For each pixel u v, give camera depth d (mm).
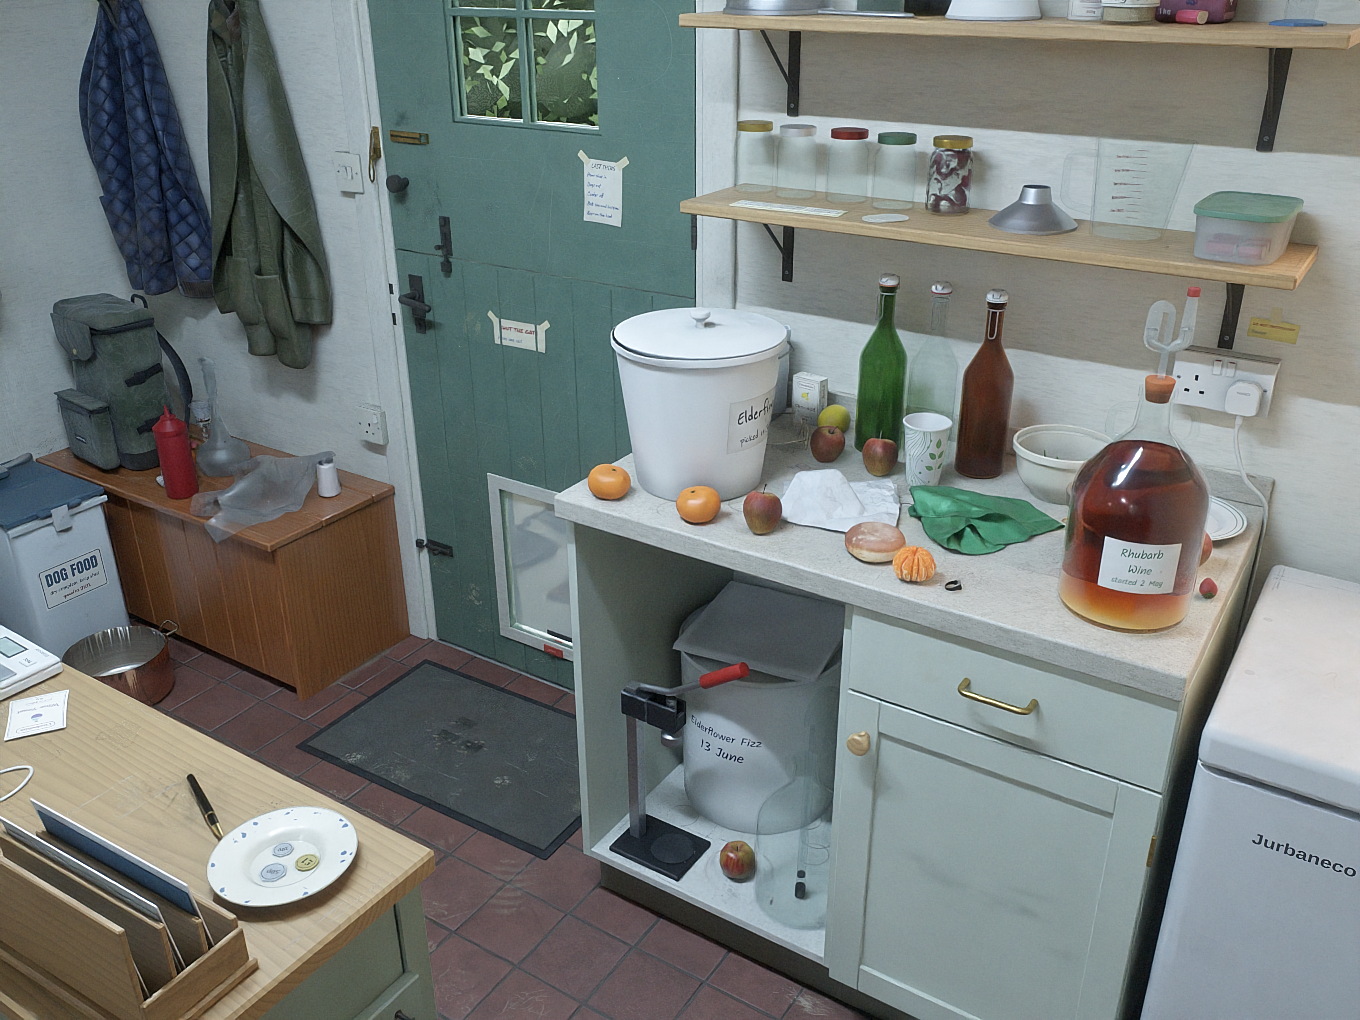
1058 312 1973
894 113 2003
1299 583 1769
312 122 2773
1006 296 1888
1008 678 1604
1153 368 1920
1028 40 1843
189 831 1230
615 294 2468
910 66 1959
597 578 2080
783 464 2057
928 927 1858
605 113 2319
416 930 1222
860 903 1910
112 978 973
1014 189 1938
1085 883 1665
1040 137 1887
